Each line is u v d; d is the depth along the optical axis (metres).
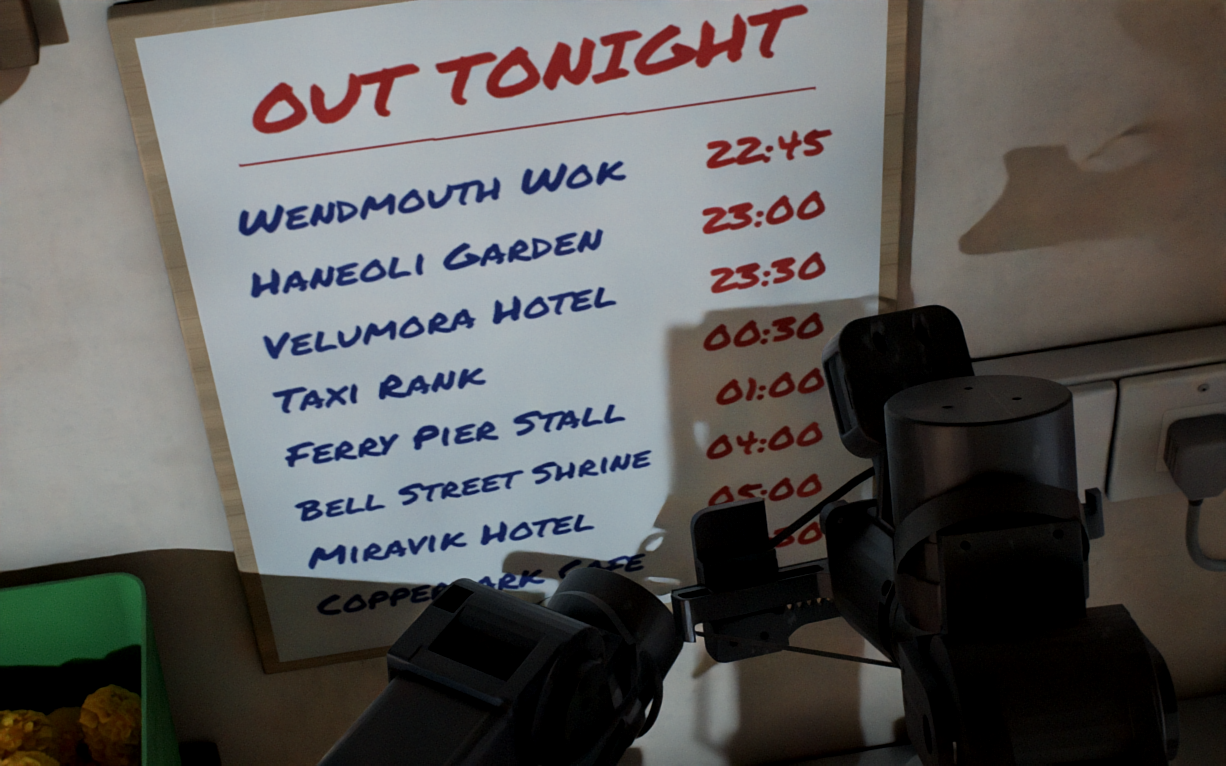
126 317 1.098
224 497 1.167
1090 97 1.095
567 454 1.181
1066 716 0.708
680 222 1.090
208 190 1.038
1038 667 0.715
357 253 1.074
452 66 1.012
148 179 1.029
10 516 1.173
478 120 1.034
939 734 0.721
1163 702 0.722
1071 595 0.763
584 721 0.955
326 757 0.895
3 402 1.122
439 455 1.168
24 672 1.223
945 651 0.725
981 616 0.762
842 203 1.097
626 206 1.079
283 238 1.062
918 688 0.743
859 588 0.853
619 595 1.033
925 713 0.735
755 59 1.034
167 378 1.127
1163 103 1.104
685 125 1.053
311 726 1.316
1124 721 0.708
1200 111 1.110
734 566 0.888
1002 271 1.161
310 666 1.261
